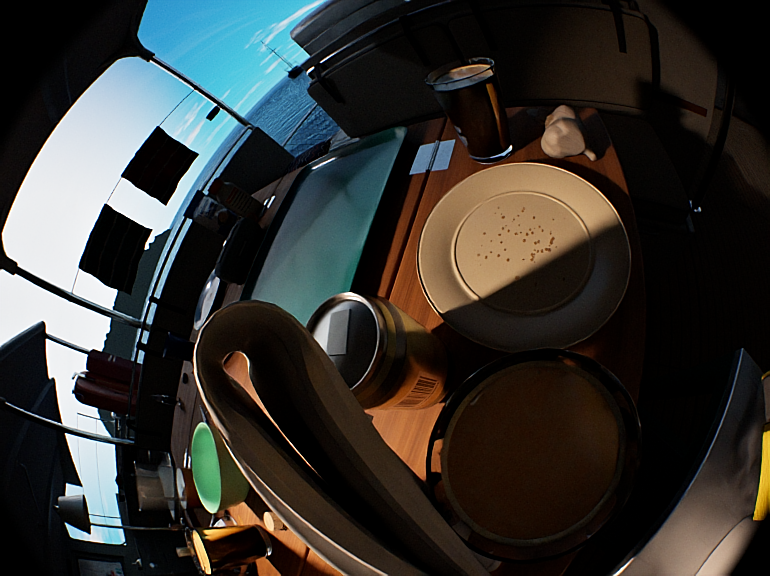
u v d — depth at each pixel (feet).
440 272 0.724
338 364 0.393
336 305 0.436
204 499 0.843
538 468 0.213
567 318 0.494
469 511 0.235
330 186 1.323
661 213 0.962
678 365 1.413
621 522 0.819
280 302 1.198
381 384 0.368
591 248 0.499
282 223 1.517
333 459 0.190
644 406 1.599
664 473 0.748
